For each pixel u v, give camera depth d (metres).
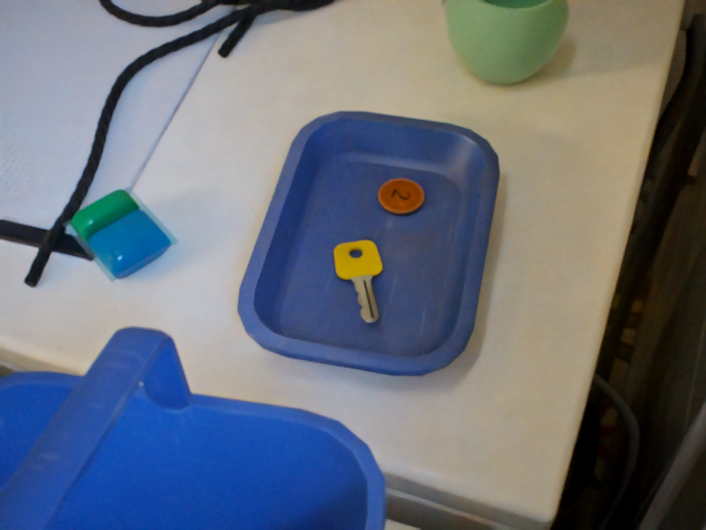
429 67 0.552
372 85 0.543
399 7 0.584
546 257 0.471
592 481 1.328
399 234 0.475
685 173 1.226
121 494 0.351
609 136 0.520
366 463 0.285
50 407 0.310
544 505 0.395
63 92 0.539
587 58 0.557
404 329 0.442
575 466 1.288
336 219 0.481
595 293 0.458
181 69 0.550
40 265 0.457
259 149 0.513
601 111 0.531
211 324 0.448
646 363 1.199
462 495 0.402
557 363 0.435
